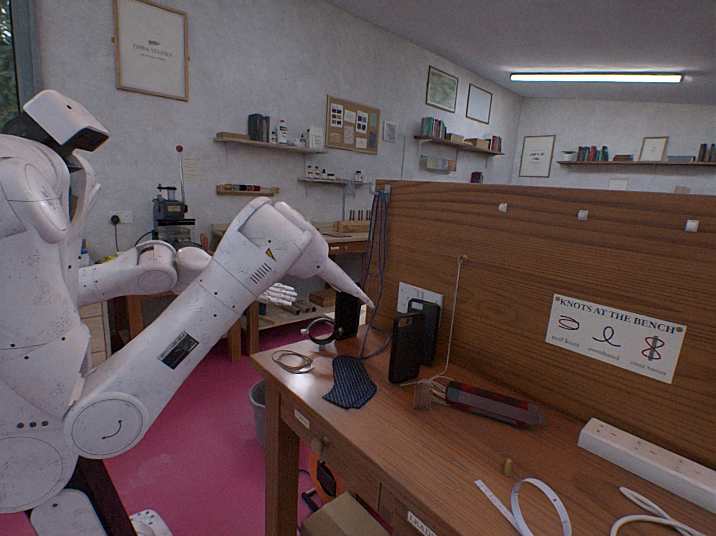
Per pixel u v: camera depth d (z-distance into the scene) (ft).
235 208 10.113
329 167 11.953
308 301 11.443
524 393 2.612
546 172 18.849
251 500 4.912
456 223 2.913
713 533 1.567
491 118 17.804
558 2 8.152
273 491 3.125
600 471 1.924
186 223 7.933
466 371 2.954
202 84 8.905
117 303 8.285
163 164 8.693
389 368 2.666
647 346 2.035
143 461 5.439
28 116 1.601
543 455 2.027
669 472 1.802
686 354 1.908
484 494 1.737
